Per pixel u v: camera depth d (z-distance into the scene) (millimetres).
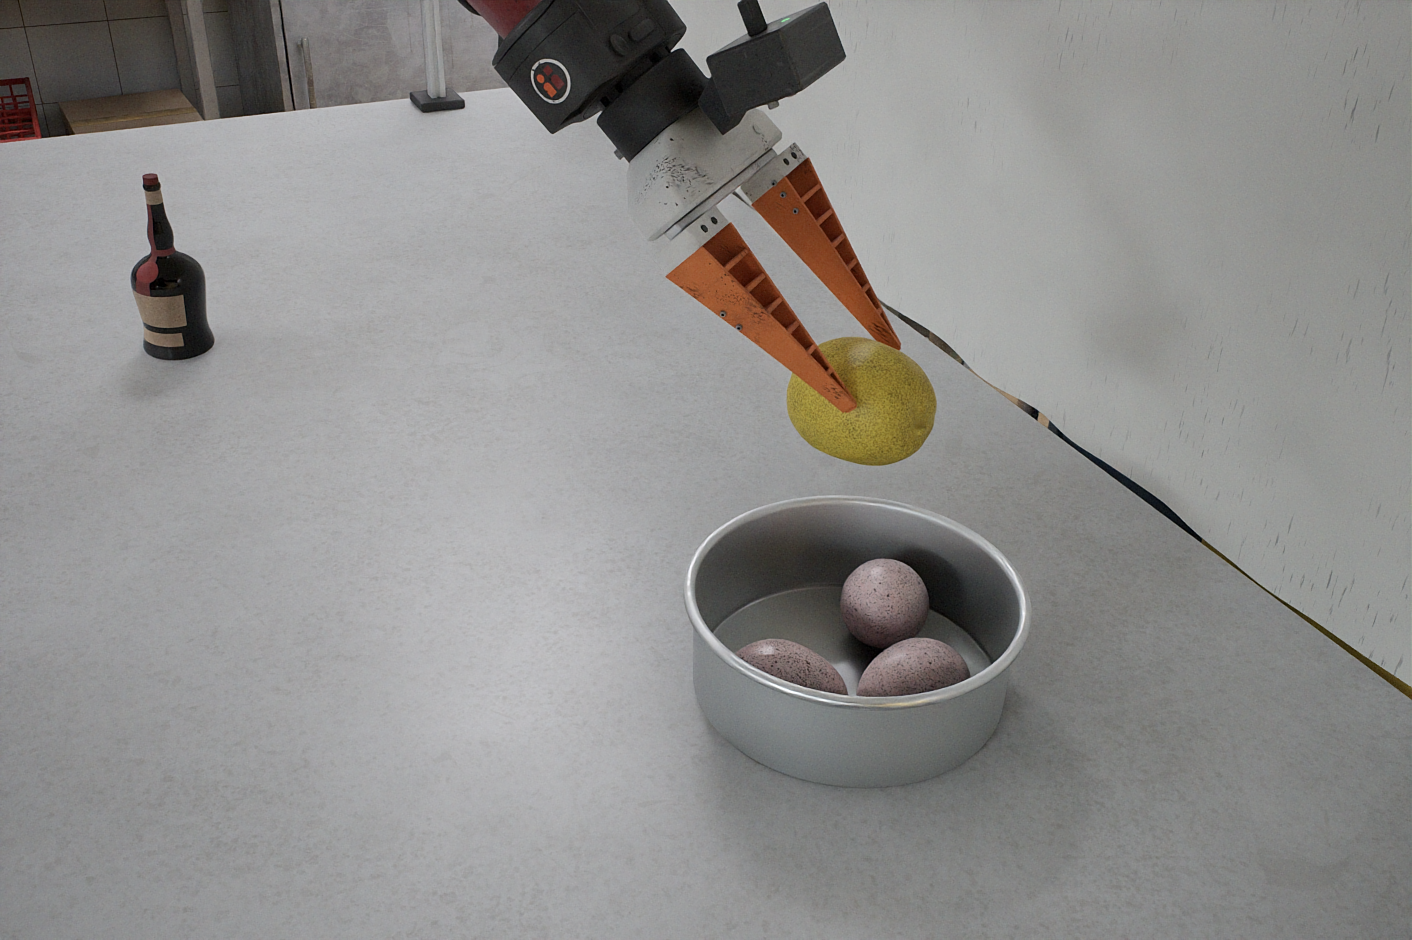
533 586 998
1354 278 895
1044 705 907
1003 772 854
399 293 1402
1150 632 975
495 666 923
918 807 827
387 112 1879
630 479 1122
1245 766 865
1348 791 849
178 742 853
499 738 865
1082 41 1083
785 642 860
